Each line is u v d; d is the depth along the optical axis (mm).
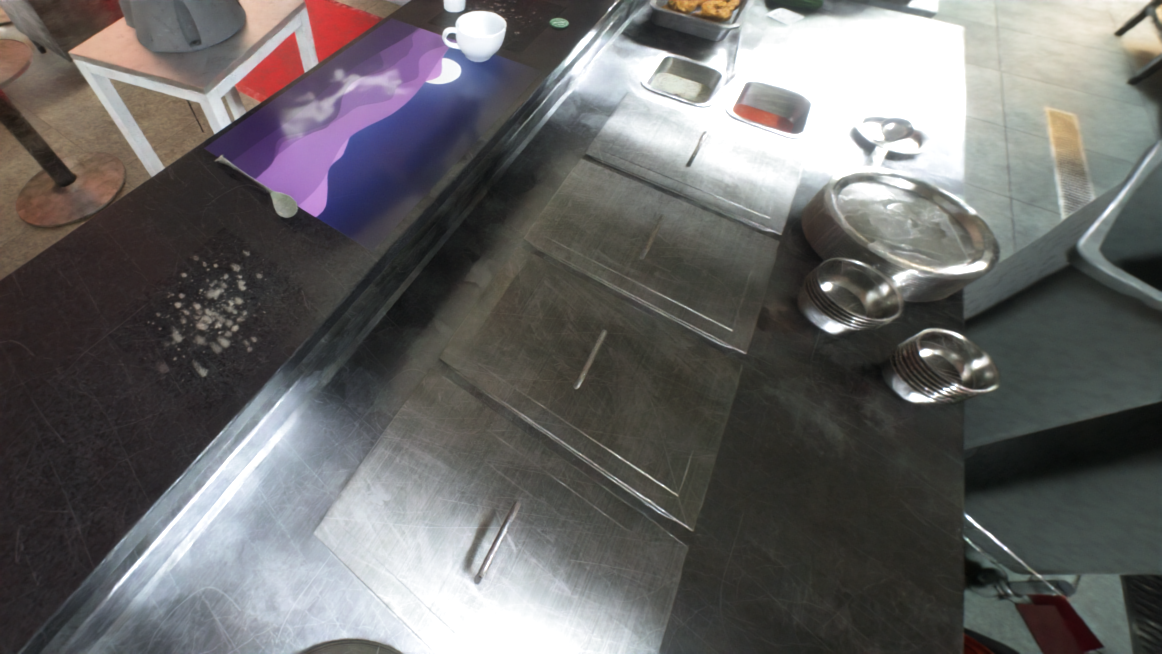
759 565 512
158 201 675
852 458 575
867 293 672
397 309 722
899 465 569
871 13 1235
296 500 564
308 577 516
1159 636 1104
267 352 525
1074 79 2448
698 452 579
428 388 638
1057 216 1891
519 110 790
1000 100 2358
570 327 687
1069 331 815
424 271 765
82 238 636
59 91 2640
